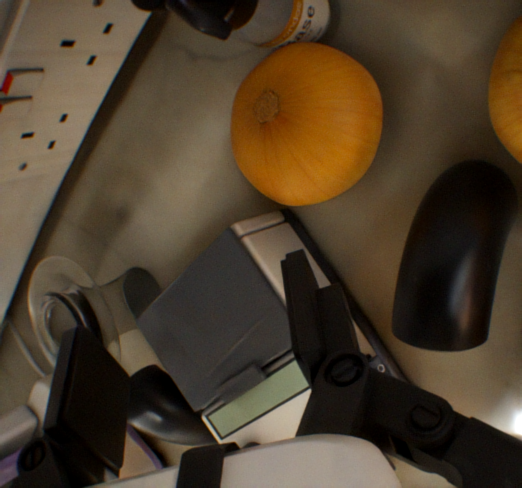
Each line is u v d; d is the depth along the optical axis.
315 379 0.128
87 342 0.167
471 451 0.113
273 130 0.274
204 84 0.358
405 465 0.382
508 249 0.297
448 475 0.119
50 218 0.490
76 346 0.162
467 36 0.266
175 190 0.402
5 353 0.623
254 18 0.271
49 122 0.302
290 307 0.144
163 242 0.425
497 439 0.113
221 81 0.350
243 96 0.283
